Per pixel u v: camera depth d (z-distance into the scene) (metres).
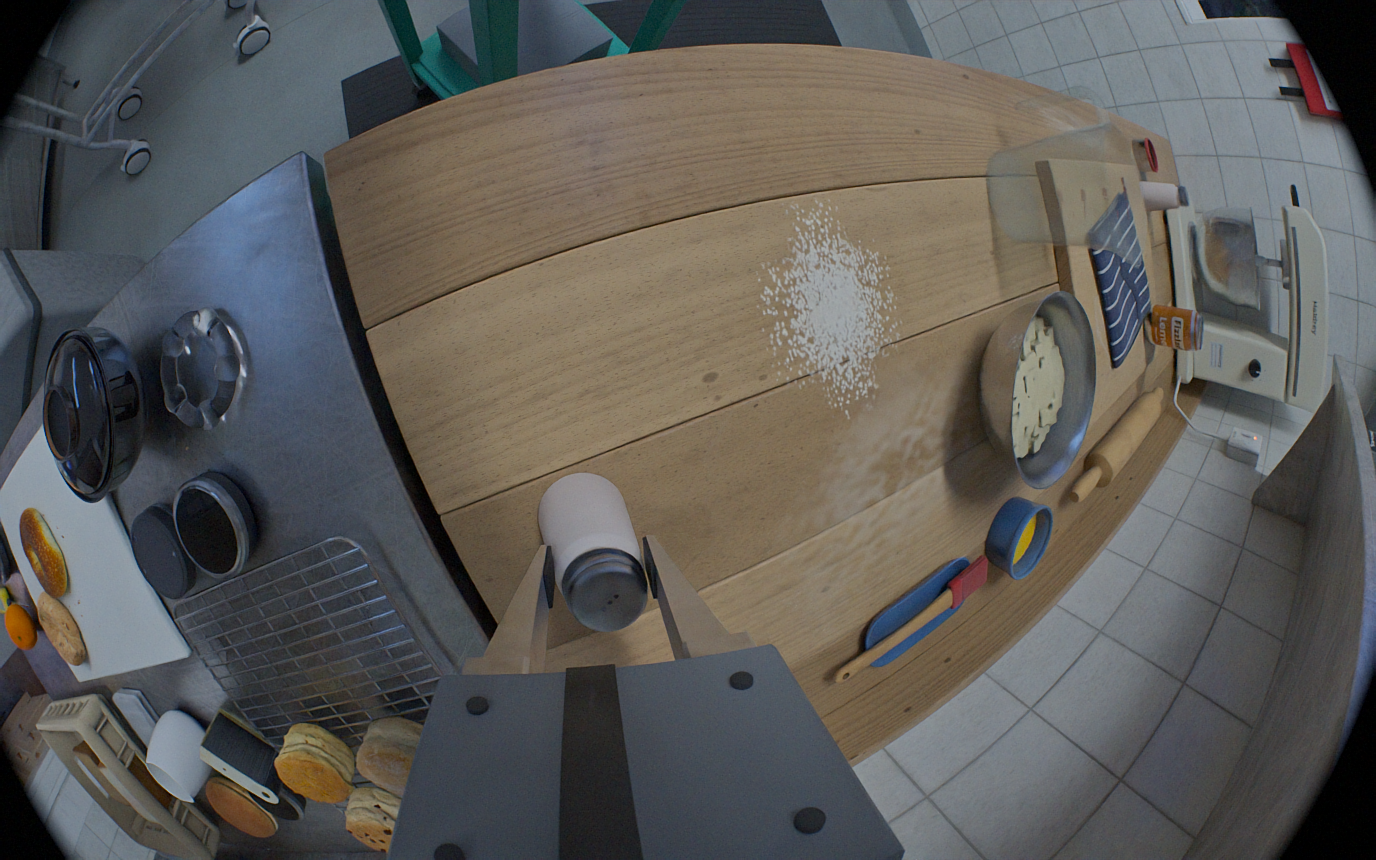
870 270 0.333
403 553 0.282
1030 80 0.849
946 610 0.448
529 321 0.275
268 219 0.204
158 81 0.482
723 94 0.271
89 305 0.378
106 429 0.132
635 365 0.300
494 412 0.281
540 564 0.208
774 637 0.386
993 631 0.446
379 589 0.281
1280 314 0.368
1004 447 0.338
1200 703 0.196
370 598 0.280
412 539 0.282
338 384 0.247
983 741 0.340
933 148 0.326
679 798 0.076
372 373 0.276
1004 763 0.304
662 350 0.302
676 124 0.269
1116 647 0.338
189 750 0.197
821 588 0.388
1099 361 0.437
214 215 0.186
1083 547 0.482
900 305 0.348
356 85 0.807
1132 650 0.319
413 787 0.072
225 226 0.192
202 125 0.644
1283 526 0.241
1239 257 0.360
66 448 0.107
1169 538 0.410
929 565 0.429
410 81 0.856
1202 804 0.104
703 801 0.075
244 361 0.220
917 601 0.428
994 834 0.240
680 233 0.288
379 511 0.271
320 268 0.226
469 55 0.644
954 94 0.320
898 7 1.105
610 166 0.265
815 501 0.364
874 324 0.343
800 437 0.346
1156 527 0.444
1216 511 0.377
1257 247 0.384
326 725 0.286
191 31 0.470
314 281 0.227
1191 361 0.575
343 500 0.262
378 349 0.251
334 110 0.810
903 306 0.349
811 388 0.340
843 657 0.422
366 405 0.256
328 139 0.830
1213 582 0.297
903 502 0.394
